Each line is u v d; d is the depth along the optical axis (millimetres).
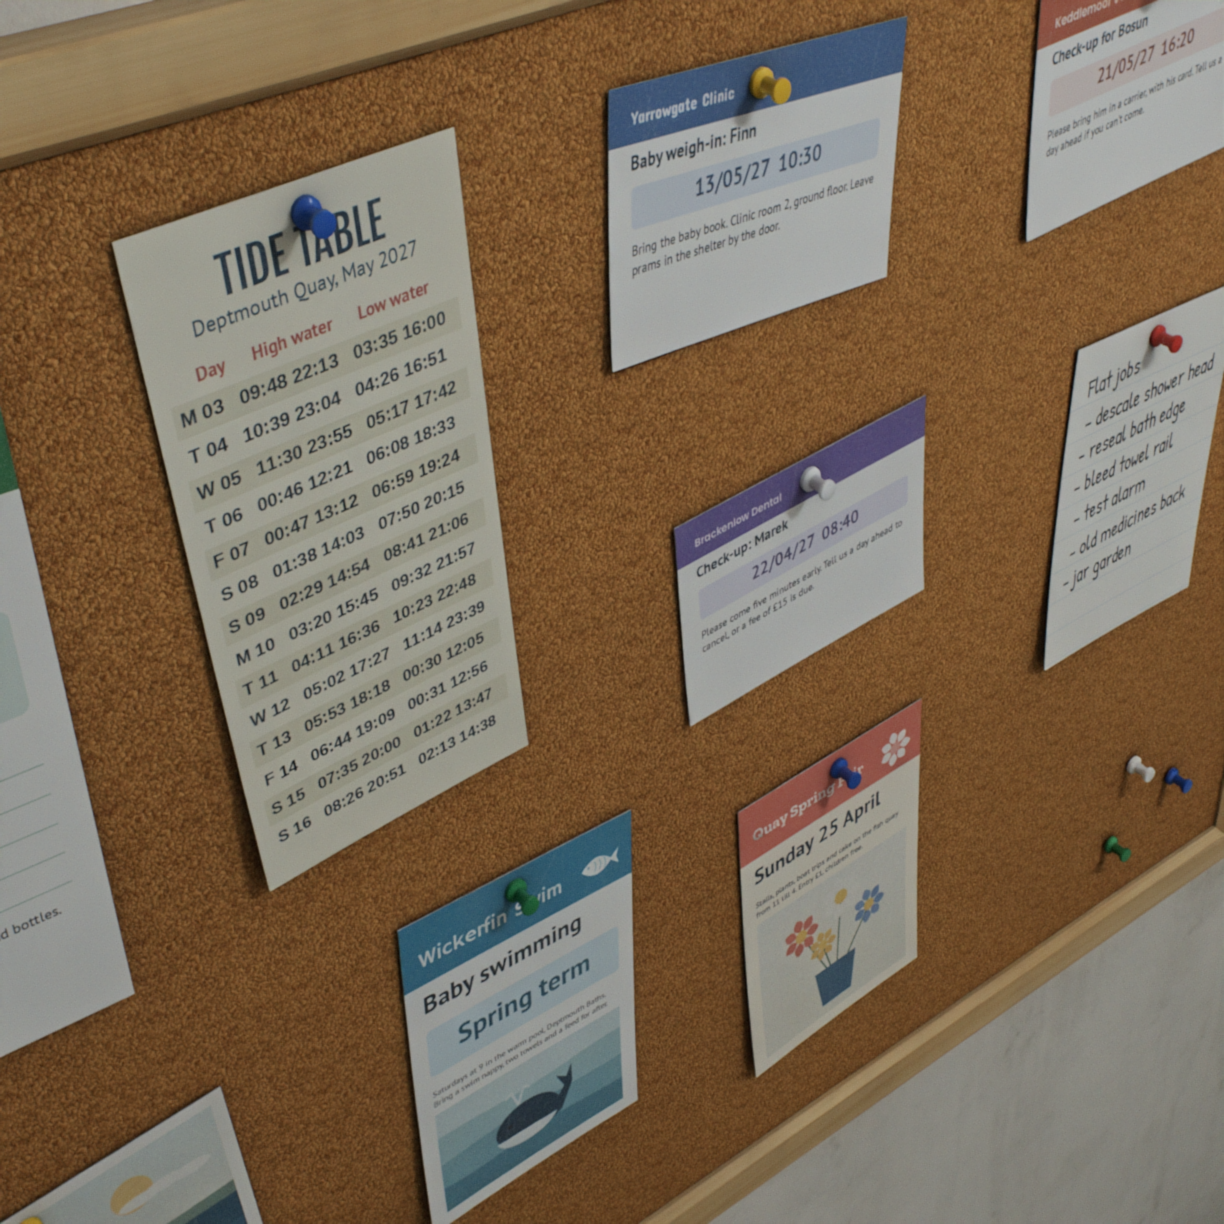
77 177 442
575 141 530
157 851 547
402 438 535
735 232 583
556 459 579
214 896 569
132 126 441
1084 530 786
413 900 626
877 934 823
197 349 481
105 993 552
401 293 513
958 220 650
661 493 616
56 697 500
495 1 487
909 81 605
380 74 481
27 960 530
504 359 548
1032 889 901
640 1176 791
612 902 693
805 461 652
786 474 649
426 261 514
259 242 478
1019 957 923
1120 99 675
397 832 607
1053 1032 1012
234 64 449
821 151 591
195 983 580
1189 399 793
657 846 698
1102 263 714
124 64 432
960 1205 1033
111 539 491
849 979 824
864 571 702
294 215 479
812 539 674
